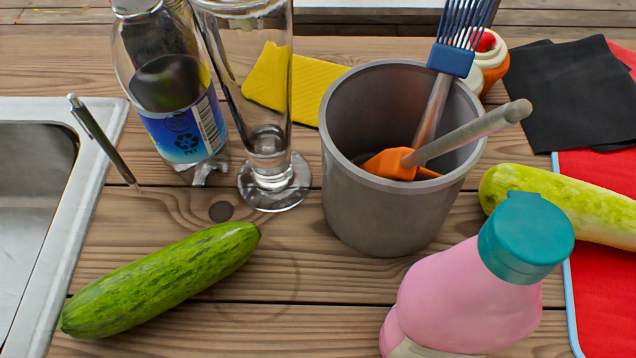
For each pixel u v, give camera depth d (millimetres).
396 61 360
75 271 403
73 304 342
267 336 369
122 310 340
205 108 369
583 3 2033
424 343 261
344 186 331
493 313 212
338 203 361
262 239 418
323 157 347
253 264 404
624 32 1919
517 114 155
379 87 380
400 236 364
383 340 332
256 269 402
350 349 362
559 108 486
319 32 1947
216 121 394
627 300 376
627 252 400
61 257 408
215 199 443
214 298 388
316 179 454
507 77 526
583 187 375
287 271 400
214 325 375
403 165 289
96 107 511
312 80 524
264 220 429
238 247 370
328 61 549
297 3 1692
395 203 317
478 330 226
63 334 372
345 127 403
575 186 374
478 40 327
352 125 409
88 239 421
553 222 173
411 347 293
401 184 294
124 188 452
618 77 487
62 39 582
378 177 298
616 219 368
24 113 508
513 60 529
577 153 461
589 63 515
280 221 428
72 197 444
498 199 384
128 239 420
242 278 397
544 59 525
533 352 358
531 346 361
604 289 381
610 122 469
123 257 410
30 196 625
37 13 2063
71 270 401
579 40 531
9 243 596
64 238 419
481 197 404
